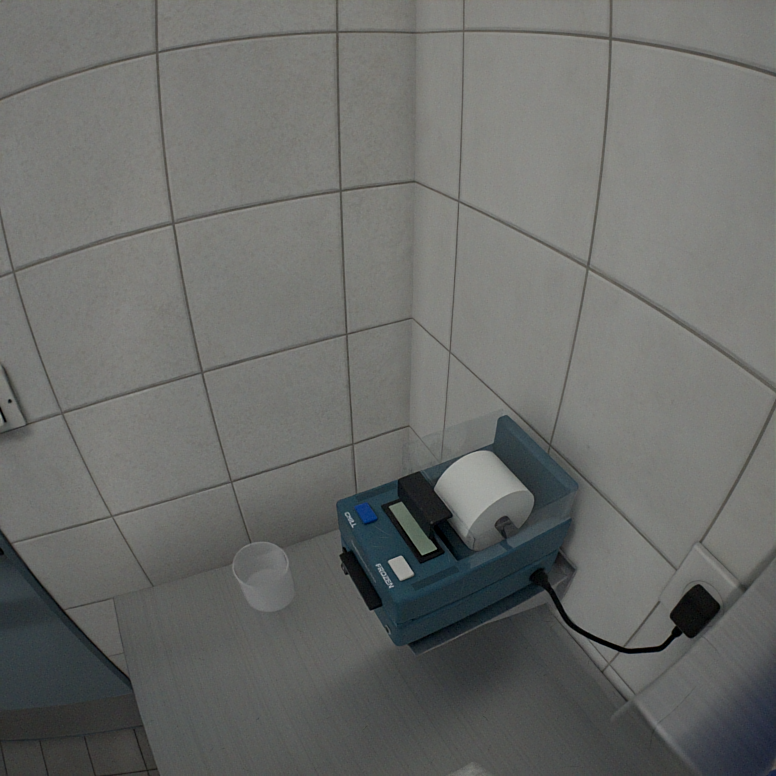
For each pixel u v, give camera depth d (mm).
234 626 651
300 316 663
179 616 654
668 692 115
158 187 491
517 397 563
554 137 396
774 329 262
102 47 372
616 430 431
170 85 435
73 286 497
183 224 528
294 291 640
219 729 513
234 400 682
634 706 114
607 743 484
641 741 111
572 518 520
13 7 285
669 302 343
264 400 705
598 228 388
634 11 266
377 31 498
